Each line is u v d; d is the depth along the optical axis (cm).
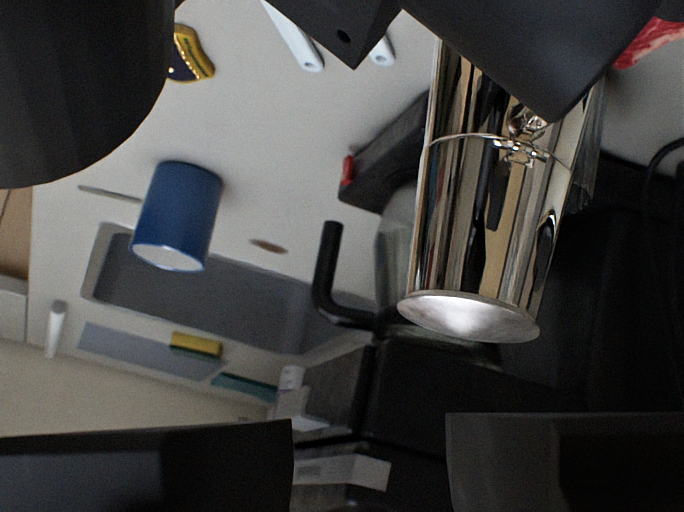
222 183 105.6
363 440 68.9
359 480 67.5
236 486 15.3
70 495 12.1
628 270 78.2
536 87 15.8
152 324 185.7
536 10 14.7
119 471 12.0
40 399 240.4
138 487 12.0
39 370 241.6
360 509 10.2
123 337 203.6
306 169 97.8
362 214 106.3
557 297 83.8
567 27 14.6
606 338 76.5
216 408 252.8
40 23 12.1
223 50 78.4
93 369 245.5
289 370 191.7
